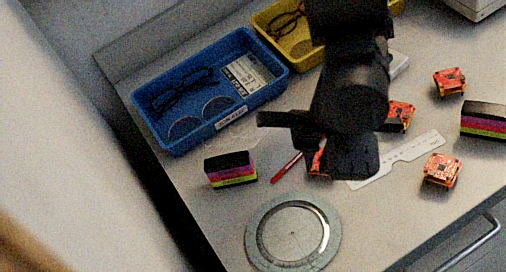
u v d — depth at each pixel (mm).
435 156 787
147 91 1033
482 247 967
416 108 885
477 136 820
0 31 539
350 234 782
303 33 1057
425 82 912
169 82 1045
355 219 795
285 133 925
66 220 334
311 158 665
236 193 877
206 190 896
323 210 810
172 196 1439
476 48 927
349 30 533
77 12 1008
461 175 792
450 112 863
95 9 1022
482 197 764
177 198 1453
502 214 917
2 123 329
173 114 1017
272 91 963
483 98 863
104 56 1069
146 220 751
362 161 551
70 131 578
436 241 767
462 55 926
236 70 1042
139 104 1017
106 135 967
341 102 503
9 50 521
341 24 518
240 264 800
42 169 355
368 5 494
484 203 769
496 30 939
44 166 366
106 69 1089
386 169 829
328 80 512
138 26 1080
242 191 876
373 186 819
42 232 274
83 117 785
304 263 767
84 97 1014
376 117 511
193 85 1042
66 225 327
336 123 522
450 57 930
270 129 939
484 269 1047
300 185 854
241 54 1067
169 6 1094
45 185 337
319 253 770
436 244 774
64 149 478
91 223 398
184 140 922
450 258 838
